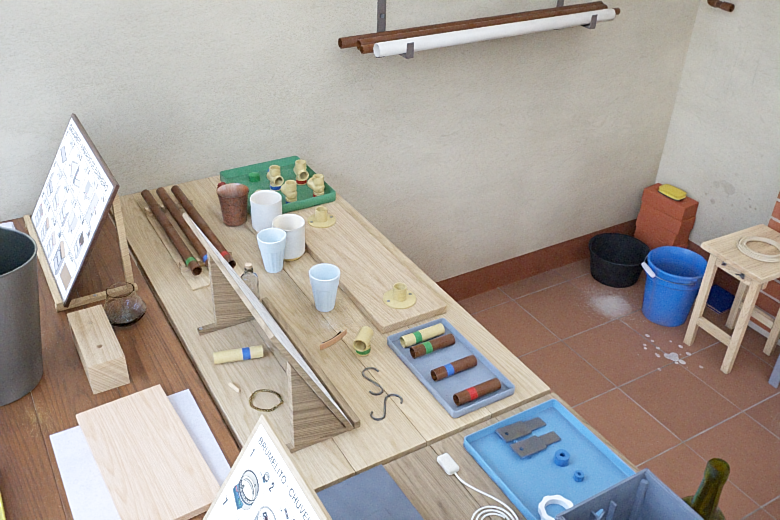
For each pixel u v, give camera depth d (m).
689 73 3.155
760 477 2.412
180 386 1.522
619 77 3.004
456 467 1.352
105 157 2.103
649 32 2.967
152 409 1.441
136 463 1.330
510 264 3.217
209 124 2.213
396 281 1.815
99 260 1.890
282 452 1.024
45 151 2.012
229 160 2.303
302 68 2.278
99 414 1.426
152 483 1.294
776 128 2.881
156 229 2.011
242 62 2.173
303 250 1.916
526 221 3.137
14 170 1.995
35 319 1.432
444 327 1.703
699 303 2.854
